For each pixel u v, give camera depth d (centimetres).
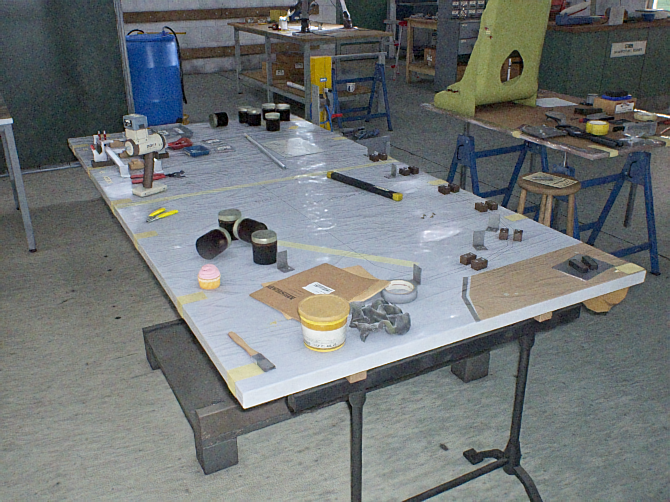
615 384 264.9
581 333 301.1
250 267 191.5
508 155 574.8
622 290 195.0
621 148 289.5
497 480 216.6
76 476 219.5
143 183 252.2
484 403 254.1
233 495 211.3
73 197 479.8
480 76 342.9
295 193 252.0
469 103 351.0
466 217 227.4
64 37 443.9
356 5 1085.5
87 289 344.9
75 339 299.2
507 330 180.7
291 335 156.6
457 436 236.7
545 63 679.5
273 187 258.9
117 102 474.5
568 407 251.5
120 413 250.0
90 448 232.1
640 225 422.3
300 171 278.3
